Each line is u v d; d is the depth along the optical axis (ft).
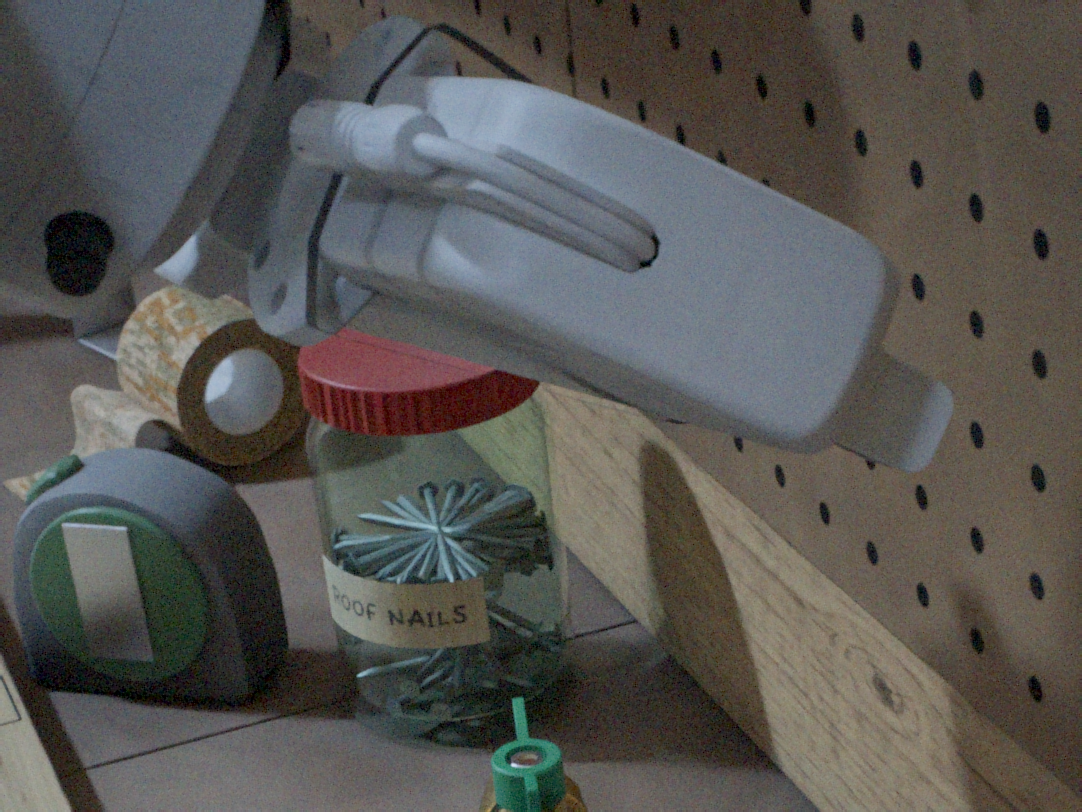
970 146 1.696
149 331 3.071
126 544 2.507
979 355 1.765
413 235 1.335
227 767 2.497
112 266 1.405
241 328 3.018
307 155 1.358
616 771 2.425
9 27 1.303
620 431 2.546
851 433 1.537
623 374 1.335
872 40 1.785
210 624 2.545
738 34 1.992
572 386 1.582
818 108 1.895
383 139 1.258
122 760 2.533
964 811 2.026
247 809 2.427
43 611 2.591
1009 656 1.848
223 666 2.570
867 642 2.114
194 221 1.435
